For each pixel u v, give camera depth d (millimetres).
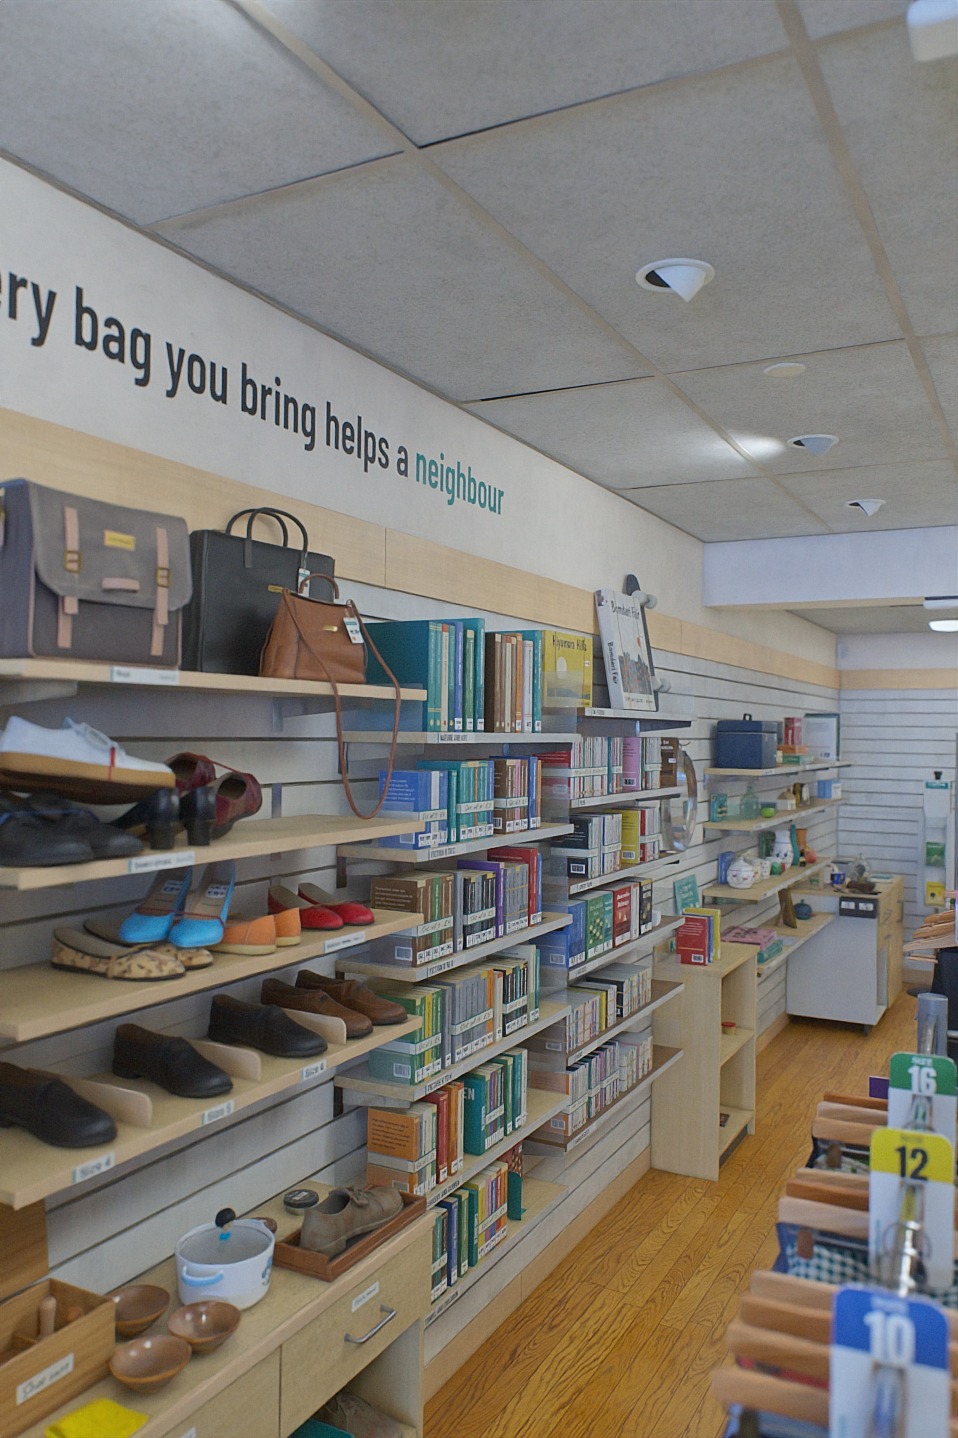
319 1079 2506
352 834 2090
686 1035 4485
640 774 3853
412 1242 2233
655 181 1809
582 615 3824
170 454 2092
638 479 3938
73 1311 1697
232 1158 2244
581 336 2520
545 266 2133
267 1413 1825
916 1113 1594
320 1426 2176
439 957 2574
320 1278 2015
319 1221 2063
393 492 2791
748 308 2339
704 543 5212
